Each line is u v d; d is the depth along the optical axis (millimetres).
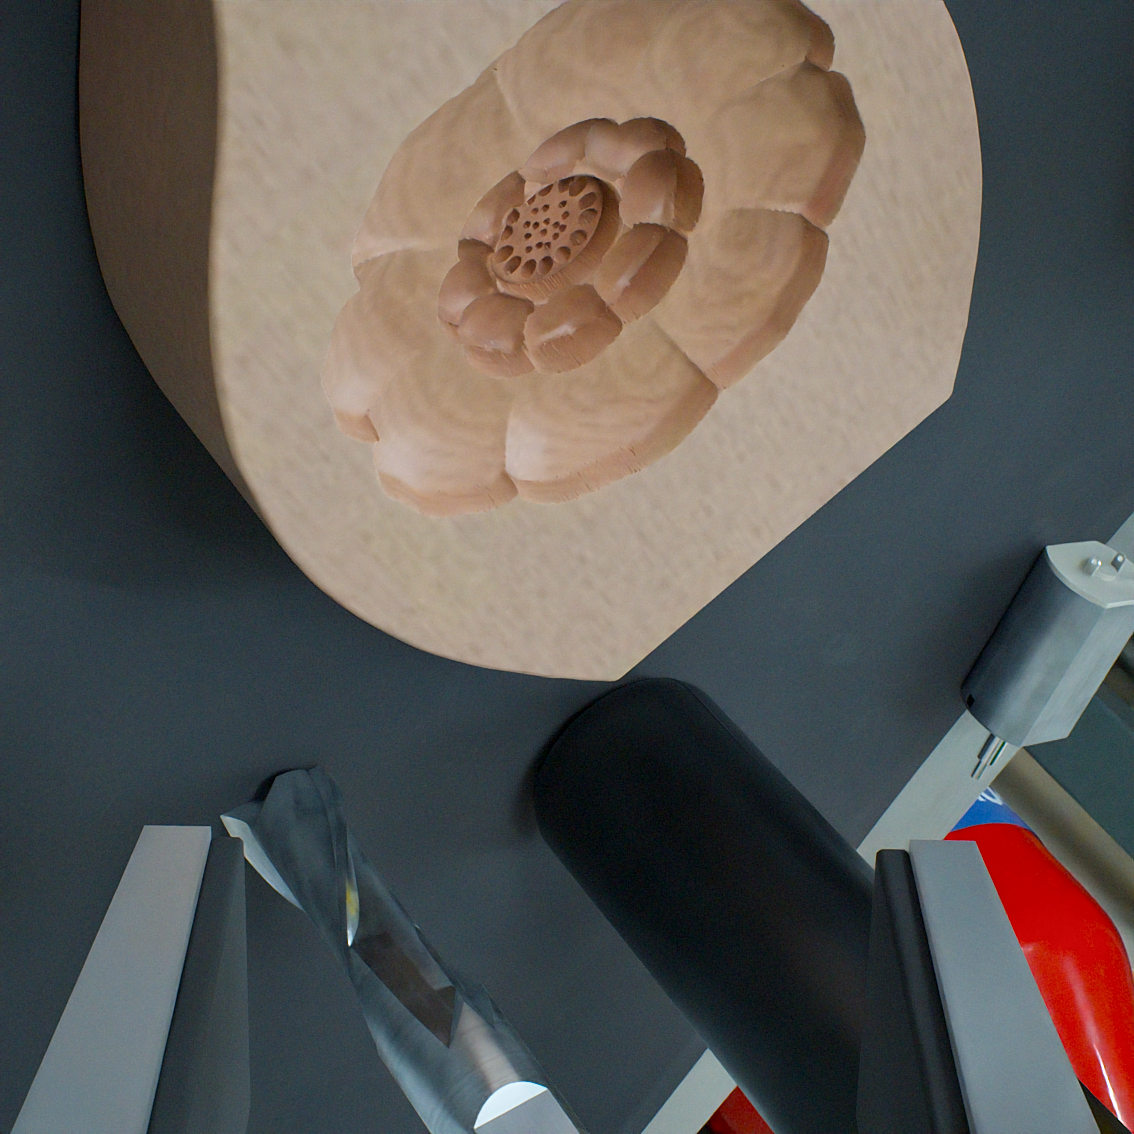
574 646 345
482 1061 347
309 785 380
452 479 318
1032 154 393
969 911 161
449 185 291
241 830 381
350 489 302
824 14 296
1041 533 464
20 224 294
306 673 373
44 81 283
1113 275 427
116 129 280
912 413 355
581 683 414
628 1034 492
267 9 253
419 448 313
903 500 433
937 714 483
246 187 266
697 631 424
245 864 392
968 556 455
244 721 372
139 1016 149
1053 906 646
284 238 273
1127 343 441
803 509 355
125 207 284
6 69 280
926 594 455
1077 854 1242
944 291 341
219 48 254
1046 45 378
